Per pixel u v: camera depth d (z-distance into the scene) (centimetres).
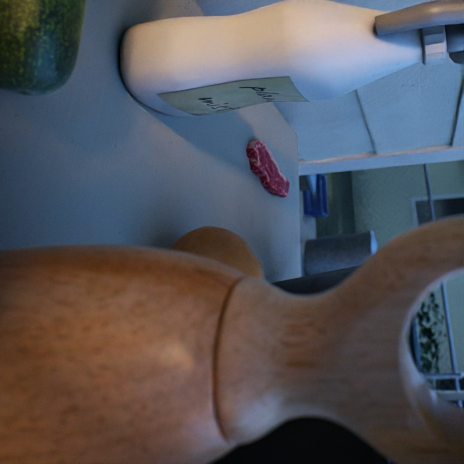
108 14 27.2
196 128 37.0
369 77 28.4
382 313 10.3
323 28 25.7
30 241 19.6
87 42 25.0
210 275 11.7
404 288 10.3
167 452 9.7
